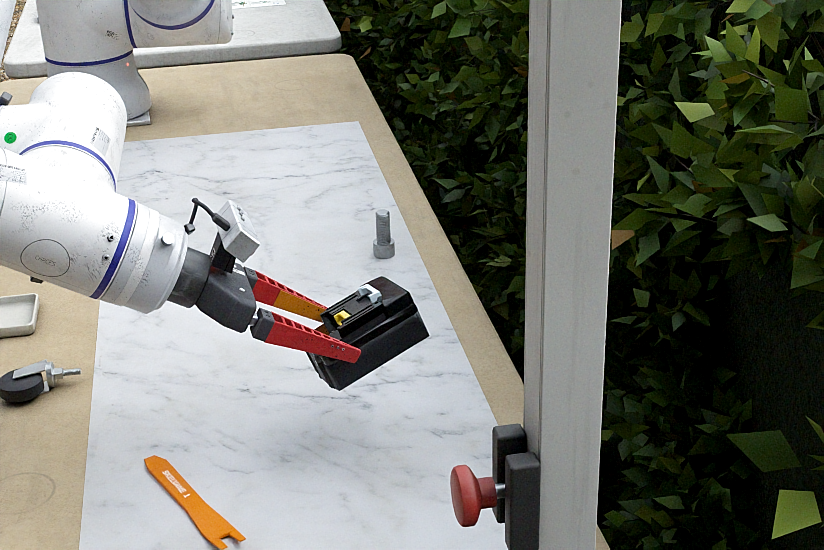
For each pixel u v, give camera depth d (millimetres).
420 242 1751
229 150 2109
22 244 1083
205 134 2188
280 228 1808
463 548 1141
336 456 1281
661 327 1444
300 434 1319
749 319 1380
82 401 1394
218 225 1155
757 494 1410
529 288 601
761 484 1396
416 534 1162
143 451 1299
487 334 1505
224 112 2294
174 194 1938
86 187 1119
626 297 1724
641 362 1681
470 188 2160
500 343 1485
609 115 542
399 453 1282
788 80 989
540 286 580
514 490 618
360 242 1755
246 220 1188
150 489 1238
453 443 1295
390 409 1358
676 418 1641
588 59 529
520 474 615
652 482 1447
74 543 1166
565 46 524
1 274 1698
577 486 630
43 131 1166
